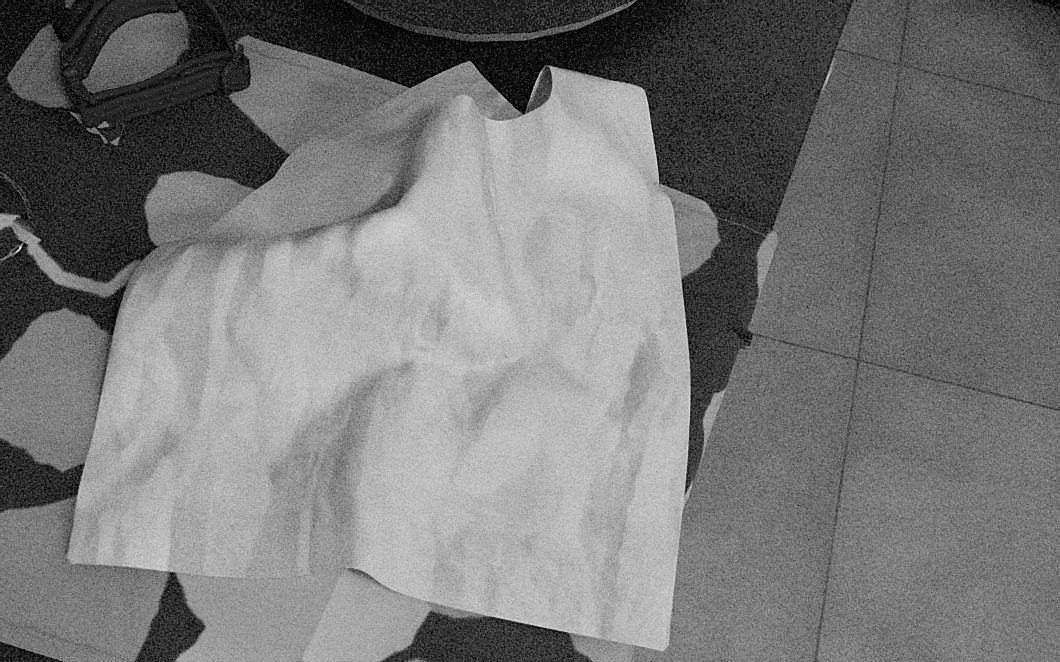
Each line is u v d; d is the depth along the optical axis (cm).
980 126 214.7
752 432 191.5
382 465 89.3
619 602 89.7
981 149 213.0
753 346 196.5
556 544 91.0
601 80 103.2
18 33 102.2
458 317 93.0
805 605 182.8
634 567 90.8
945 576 186.2
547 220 98.4
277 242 90.8
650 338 96.2
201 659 86.3
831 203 206.8
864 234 205.3
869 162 210.2
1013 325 201.8
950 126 214.1
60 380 92.3
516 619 88.2
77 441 90.7
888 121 213.4
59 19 101.8
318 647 87.2
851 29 219.4
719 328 98.4
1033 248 207.2
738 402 193.0
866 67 216.8
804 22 109.5
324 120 101.8
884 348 198.4
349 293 91.7
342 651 87.3
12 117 98.3
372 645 87.6
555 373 95.5
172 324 91.2
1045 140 214.8
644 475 93.1
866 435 193.0
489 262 94.4
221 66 100.0
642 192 99.9
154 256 93.2
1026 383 198.4
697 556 184.0
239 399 92.4
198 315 90.9
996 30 222.1
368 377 93.7
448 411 93.6
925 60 218.5
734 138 104.7
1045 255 206.9
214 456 90.7
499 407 93.5
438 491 90.8
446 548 89.4
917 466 191.9
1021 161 212.9
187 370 92.0
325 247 90.1
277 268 90.3
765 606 182.3
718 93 106.2
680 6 108.9
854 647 181.3
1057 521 190.8
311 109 102.1
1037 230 208.4
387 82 103.6
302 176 98.9
